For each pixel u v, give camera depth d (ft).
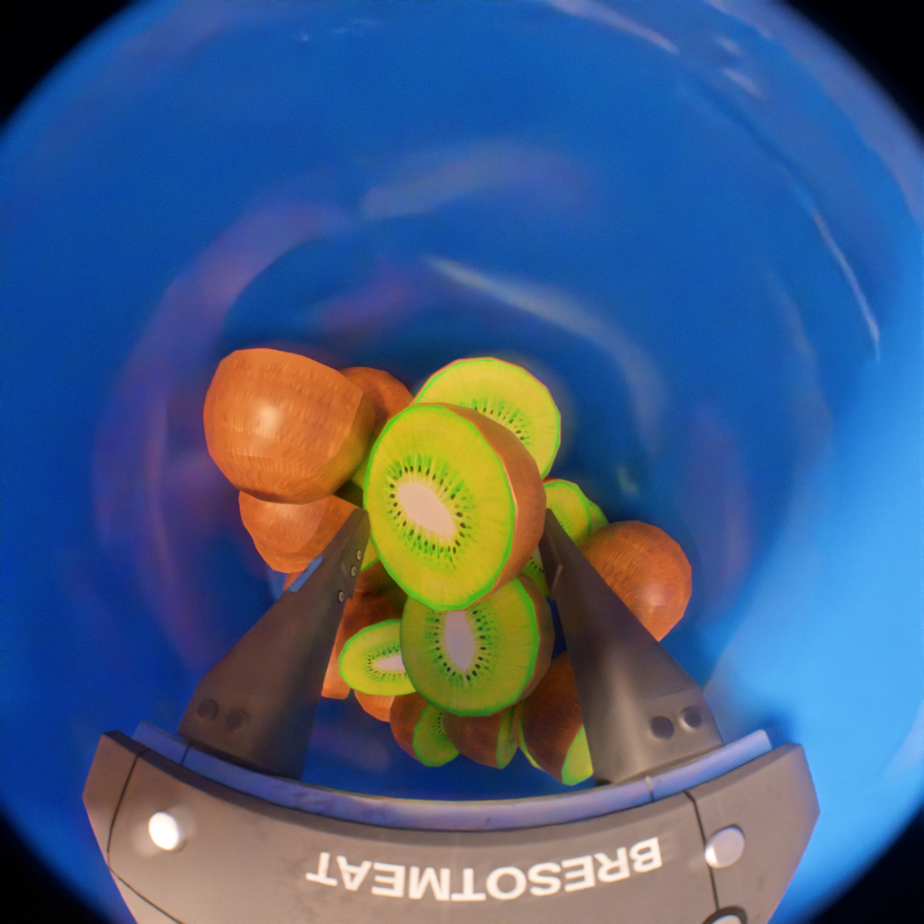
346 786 0.413
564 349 0.353
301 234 0.193
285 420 0.255
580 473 0.613
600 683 0.167
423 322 0.370
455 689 0.324
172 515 0.370
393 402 0.411
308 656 0.188
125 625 0.268
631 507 0.503
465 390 0.372
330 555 0.267
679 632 0.400
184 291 0.182
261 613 0.630
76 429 0.170
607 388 0.372
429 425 0.287
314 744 0.475
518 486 0.246
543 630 0.310
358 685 0.441
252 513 0.393
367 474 0.348
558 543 0.286
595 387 0.388
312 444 0.272
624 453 0.450
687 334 0.224
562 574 0.261
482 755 0.370
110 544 0.254
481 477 0.256
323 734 0.512
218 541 0.511
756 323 0.165
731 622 0.311
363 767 0.473
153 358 0.212
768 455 0.229
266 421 0.250
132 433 0.245
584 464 0.579
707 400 0.263
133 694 0.239
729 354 0.206
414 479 0.302
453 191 0.174
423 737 0.443
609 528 0.428
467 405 0.378
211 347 0.263
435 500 0.287
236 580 0.570
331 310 0.312
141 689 0.256
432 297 0.315
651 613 0.339
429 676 0.347
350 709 0.624
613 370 0.336
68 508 0.184
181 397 0.284
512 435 0.290
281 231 0.182
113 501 0.250
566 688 0.292
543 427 0.392
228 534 0.543
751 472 0.258
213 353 0.273
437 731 0.466
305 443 0.268
